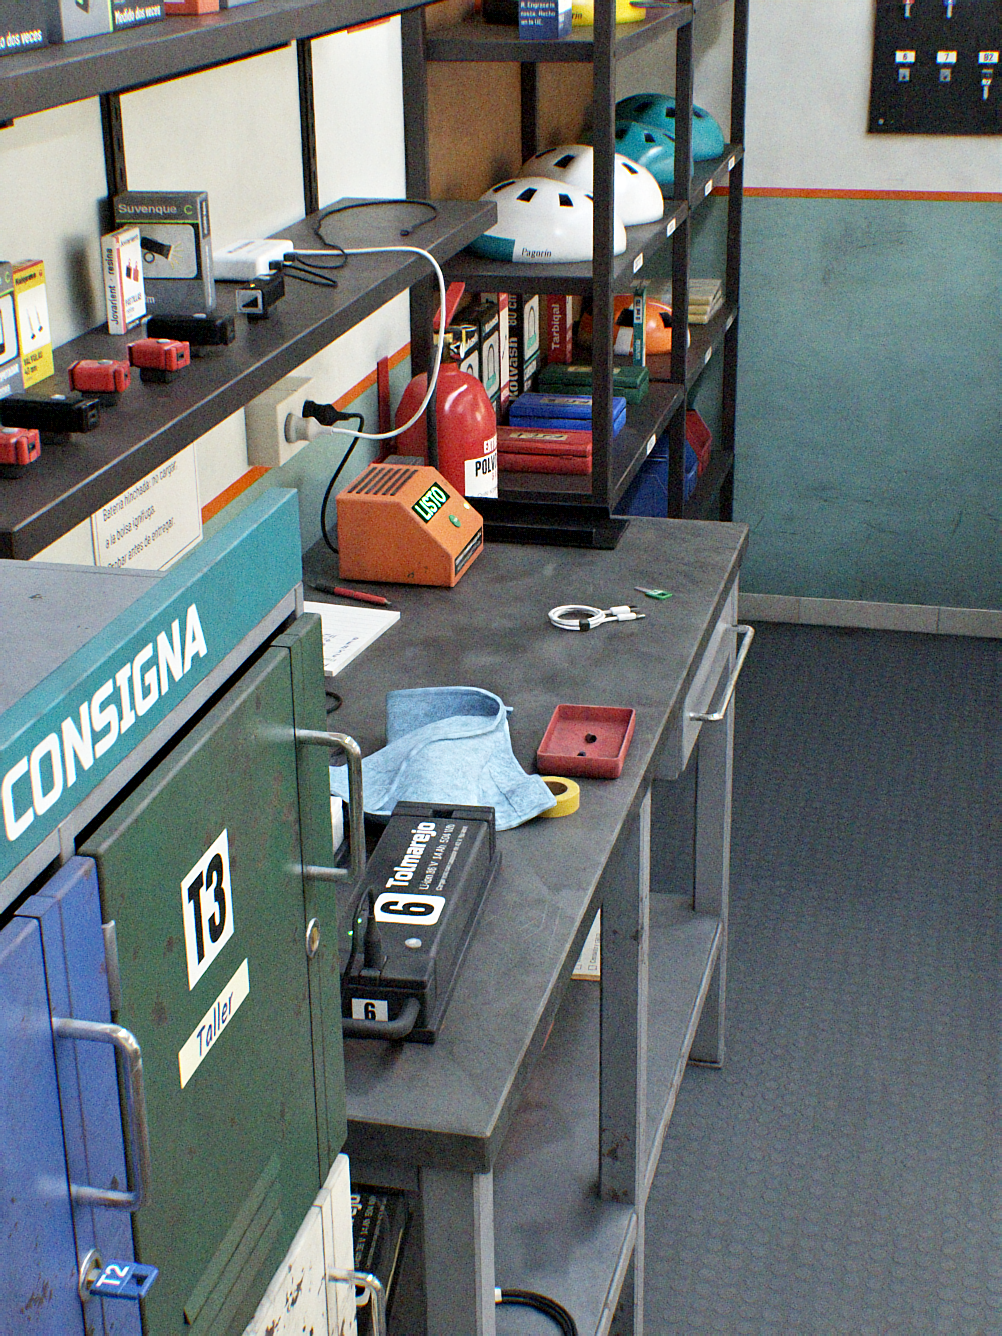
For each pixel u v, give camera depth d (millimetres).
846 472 4946
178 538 2449
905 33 4527
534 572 2799
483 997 1775
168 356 1911
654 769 2274
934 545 4961
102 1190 1044
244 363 1998
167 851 1126
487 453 3186
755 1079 3247
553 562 2836
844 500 4973
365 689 2422
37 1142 994
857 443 4913
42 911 982
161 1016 1137
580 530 2881
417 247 2552
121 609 1316
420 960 1713
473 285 3318
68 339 2127
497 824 2077
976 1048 3321
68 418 1716
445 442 3144
